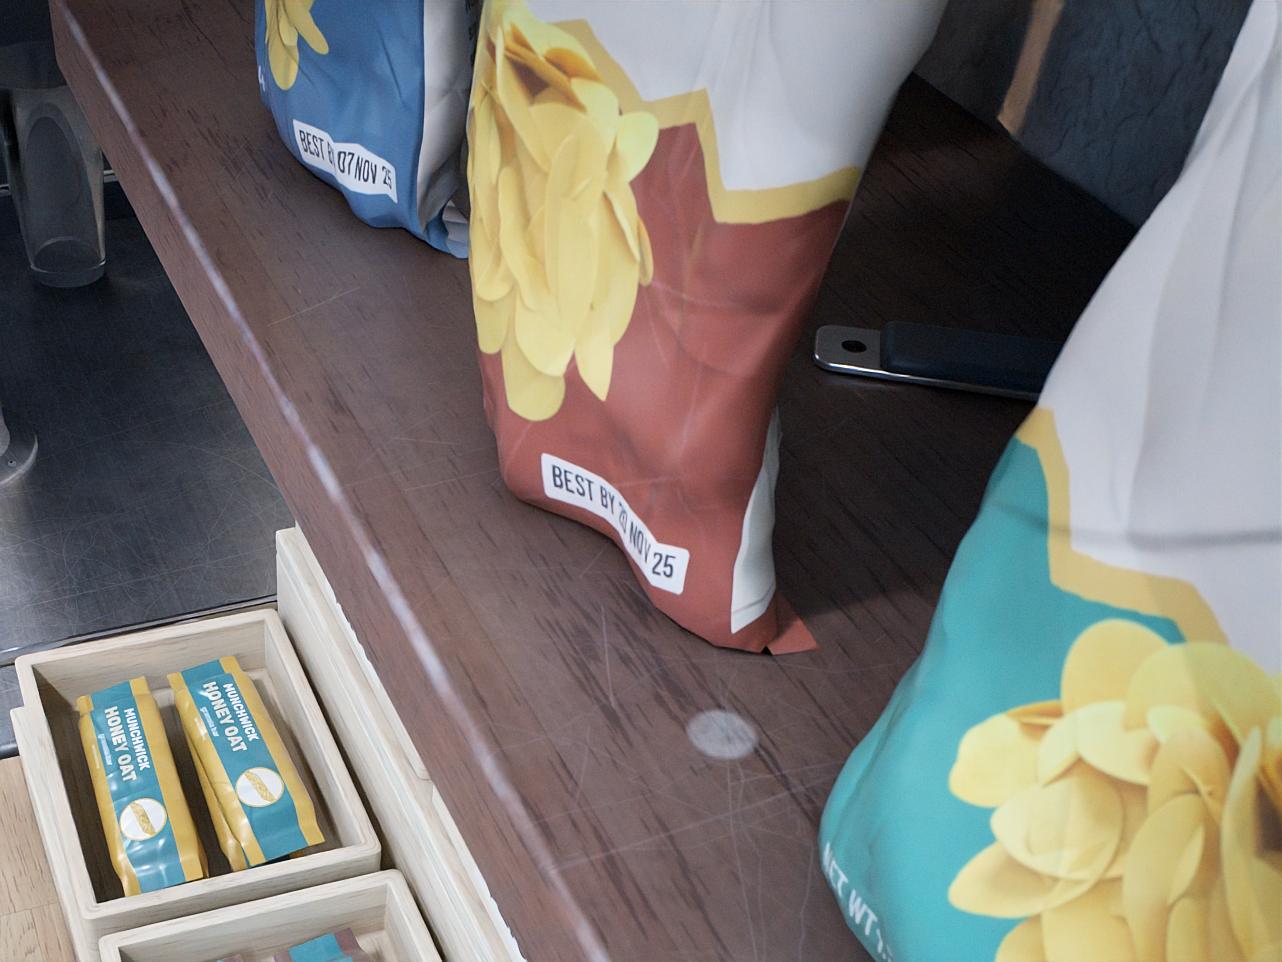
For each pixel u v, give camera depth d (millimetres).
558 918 229
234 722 622
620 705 253
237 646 671
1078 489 152
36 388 1009
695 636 265
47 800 643
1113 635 148
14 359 1032
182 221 363
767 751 247
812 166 191
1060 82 382
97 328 1060
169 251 384
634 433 241
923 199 373
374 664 294
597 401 250
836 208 196
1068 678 156
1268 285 123
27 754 661
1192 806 145
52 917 690
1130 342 143
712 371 220
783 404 313
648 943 220
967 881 179
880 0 174
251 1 451
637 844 233
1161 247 140
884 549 282
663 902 226
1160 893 152
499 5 232
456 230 360
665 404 232
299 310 335
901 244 358
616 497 264
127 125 398
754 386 220
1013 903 173
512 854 242
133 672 664
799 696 255
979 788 175
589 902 225
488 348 274
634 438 242
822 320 335
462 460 299
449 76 321
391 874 566
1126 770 153
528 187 244
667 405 231
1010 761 168
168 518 918
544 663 260
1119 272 146
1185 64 346
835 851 211
